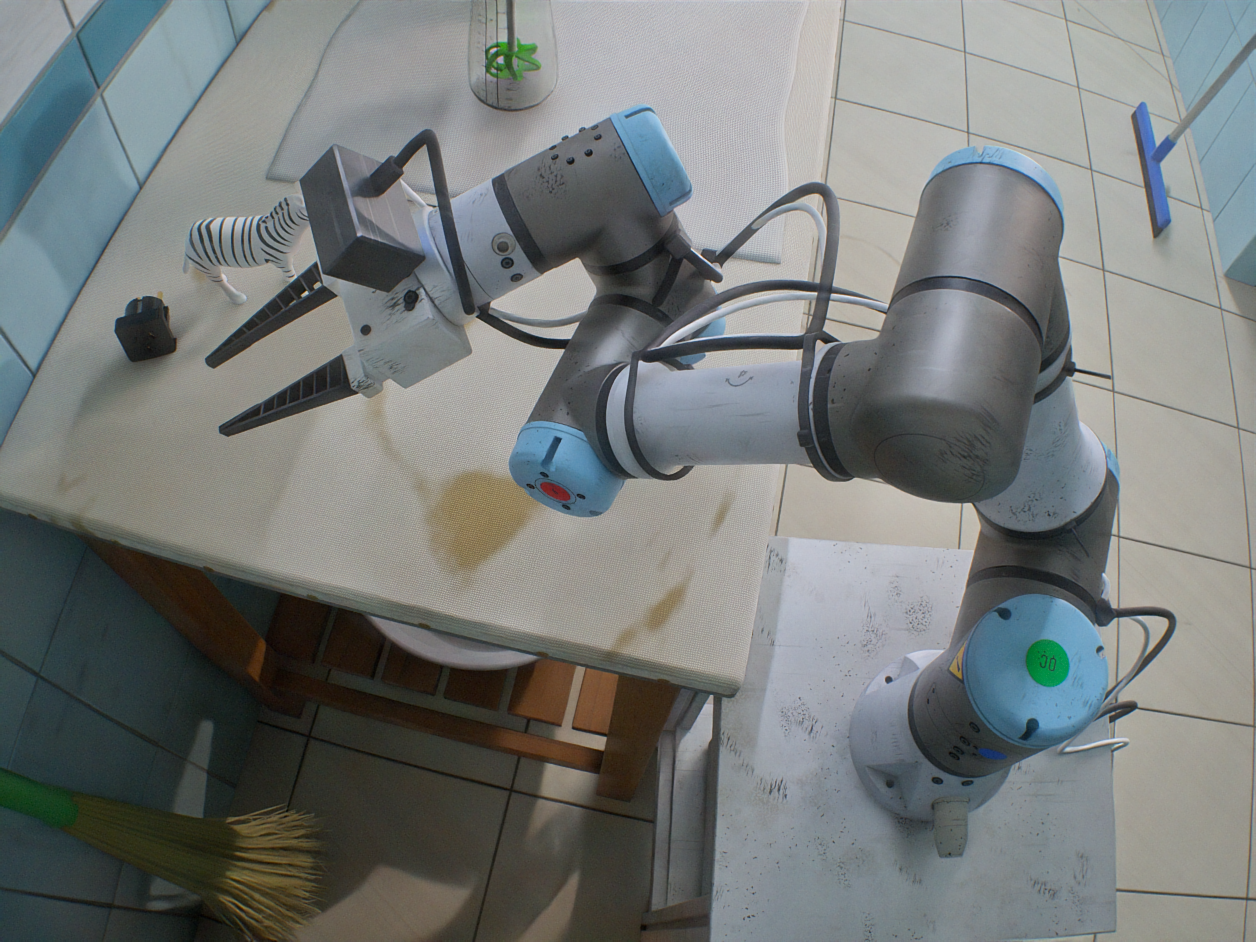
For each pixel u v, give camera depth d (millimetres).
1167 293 1837
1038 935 640
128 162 754
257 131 806
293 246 674
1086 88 2123
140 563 818
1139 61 2212
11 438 658
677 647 623
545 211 514
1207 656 1482
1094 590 566
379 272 483
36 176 629
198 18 787
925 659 668
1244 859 1321
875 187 1893
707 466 682
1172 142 1879
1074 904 651
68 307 719
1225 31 1913
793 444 445
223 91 830
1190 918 1278
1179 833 1342
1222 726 1425
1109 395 1706
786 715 711
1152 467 1643
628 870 1298
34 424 664
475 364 708
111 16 656
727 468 682
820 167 823
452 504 658
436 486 663
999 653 525
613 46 875
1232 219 1853
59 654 799
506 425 687
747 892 651
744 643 628
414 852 1290
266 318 589
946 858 666
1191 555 1567
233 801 1299
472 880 1278
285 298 584
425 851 1292
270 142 800
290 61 851
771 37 897
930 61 2101
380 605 626
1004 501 562
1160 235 1913
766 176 808
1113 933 1270
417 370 558
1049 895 654
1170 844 1334
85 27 628
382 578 631
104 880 925
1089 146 2021
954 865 664
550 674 1234
